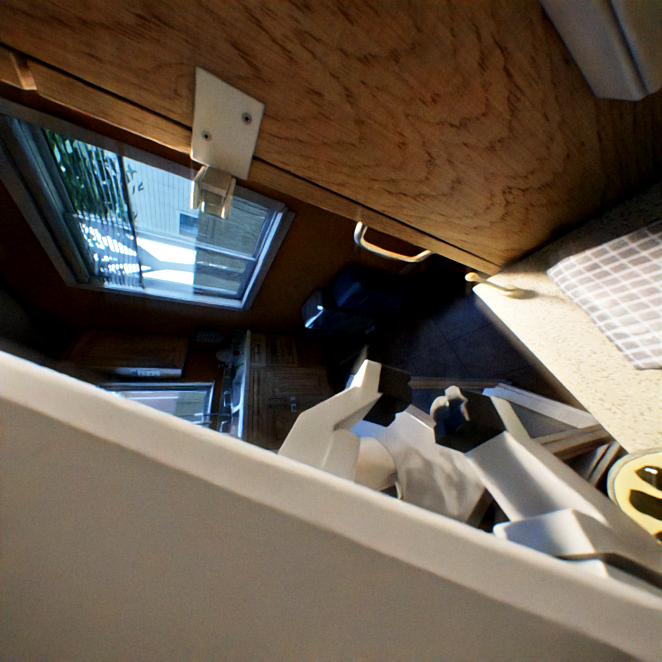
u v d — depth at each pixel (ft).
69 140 2.761
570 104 0.543
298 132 0.531
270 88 0.461
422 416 1.535
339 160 0.594
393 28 0.411
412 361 5.039
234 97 0.459
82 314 5.704
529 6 0.406
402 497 1.435
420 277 5.292
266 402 6.088
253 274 5.361
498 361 3.600
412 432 1.473
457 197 0.730
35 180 3.032
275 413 6.001
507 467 0.177
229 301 6.120
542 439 1.506
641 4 0.347
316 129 0.530
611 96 0.501
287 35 0.404
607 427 0.742
